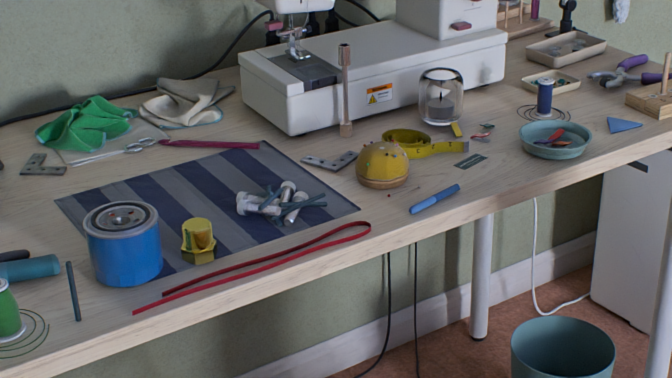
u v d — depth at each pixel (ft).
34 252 3.793
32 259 3.624
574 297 7.724
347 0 5.474
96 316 3.404
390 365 7.036
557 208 7.700
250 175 4.311
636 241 7.046
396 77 4.771
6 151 4.606
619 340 7.222
